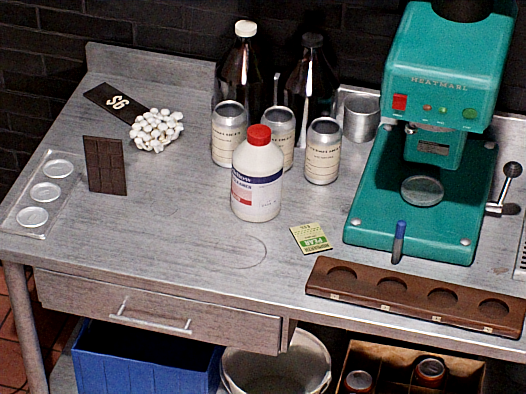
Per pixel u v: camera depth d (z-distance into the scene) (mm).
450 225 2367
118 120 2647
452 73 2084
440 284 2280
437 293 2280
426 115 2152
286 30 2587
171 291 2324
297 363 2902
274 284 2311
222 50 2672
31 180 2493
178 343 3013
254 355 2887
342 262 2314
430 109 2136
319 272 2294
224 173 2533
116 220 2424
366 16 2509
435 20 2192
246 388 2920
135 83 2742
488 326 2212
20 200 2449
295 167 2553
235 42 2646
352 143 2614
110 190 2464
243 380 2913
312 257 2366
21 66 2859
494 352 2227
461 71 2085
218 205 2464
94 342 2936
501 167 2572
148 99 2702
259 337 2367
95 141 2364
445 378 2818
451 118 2143
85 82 2740
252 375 2929
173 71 2707
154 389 2810
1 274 3448
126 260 2345
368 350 2857
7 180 3187
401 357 2851
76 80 2850
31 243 2370
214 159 2537
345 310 2269
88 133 2613
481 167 2492
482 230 2433
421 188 2414
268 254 2368
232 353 2812
